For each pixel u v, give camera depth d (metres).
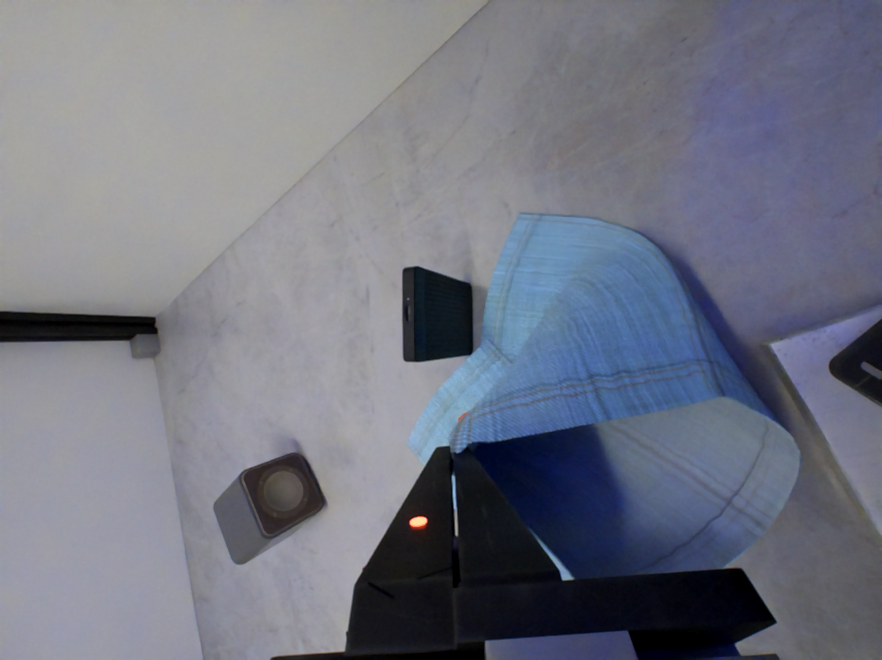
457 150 0.375
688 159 0.272
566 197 0.317
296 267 0.501
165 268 0.583
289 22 0.316
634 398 0.171
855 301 0.226
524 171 0.338
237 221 0.537
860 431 0.211
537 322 0.322
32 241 0.440
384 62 0.382
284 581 0.496
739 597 0.054
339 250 0.459
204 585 0.600
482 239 0.358
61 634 0.486
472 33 0.370
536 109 0.333
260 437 0.533
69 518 0.535
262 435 0.530
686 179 0.273
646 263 0.236
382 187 0.426
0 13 0.249
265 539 0.378
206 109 0.363
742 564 0.250
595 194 0.305
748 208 0.254
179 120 0.363
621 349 0.187
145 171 0.404
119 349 0.676
